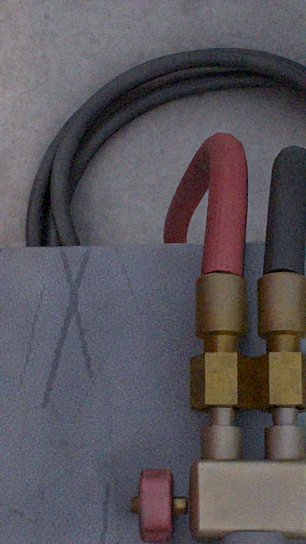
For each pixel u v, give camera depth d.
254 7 1.241
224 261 0.511
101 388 0.521
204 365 0.497
